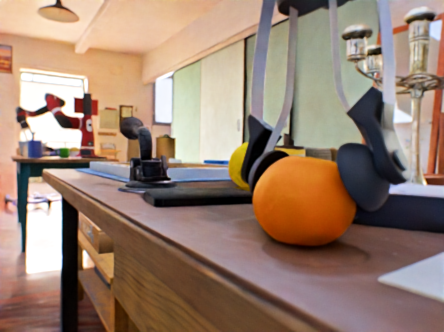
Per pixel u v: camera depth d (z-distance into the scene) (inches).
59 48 231.36
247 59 152.76
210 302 6.48
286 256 7.07
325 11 116.86
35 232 134.98
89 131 127.84
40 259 101.69
